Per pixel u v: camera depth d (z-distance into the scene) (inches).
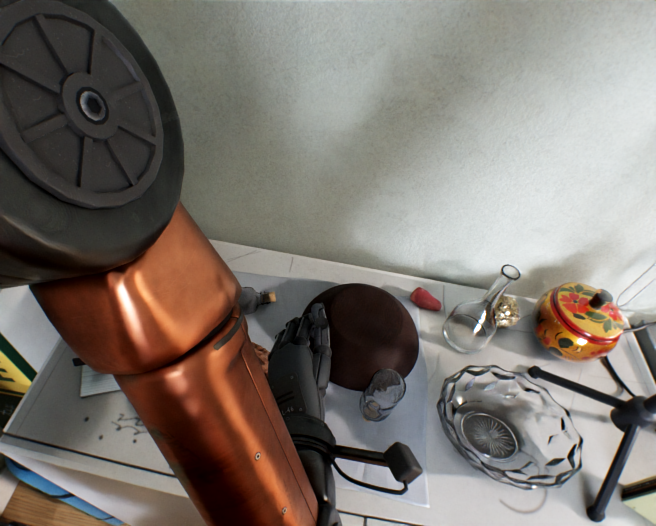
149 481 16.96
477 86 17.19
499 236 23.25
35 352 26.19
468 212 22.38
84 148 4.15
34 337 25.89
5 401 30.47
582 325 20.33
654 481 16.43
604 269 23.64
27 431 17.72
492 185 20.79
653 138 17.31
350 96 18.61
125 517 30.62
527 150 18.96
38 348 26.47
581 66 15.75
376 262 26.74
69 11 4.10
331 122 19.79
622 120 17.01
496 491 17.71
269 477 7.92
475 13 15.10
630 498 17.29
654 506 16.55
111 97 4.51
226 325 7.13
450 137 19.24
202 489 7.59
